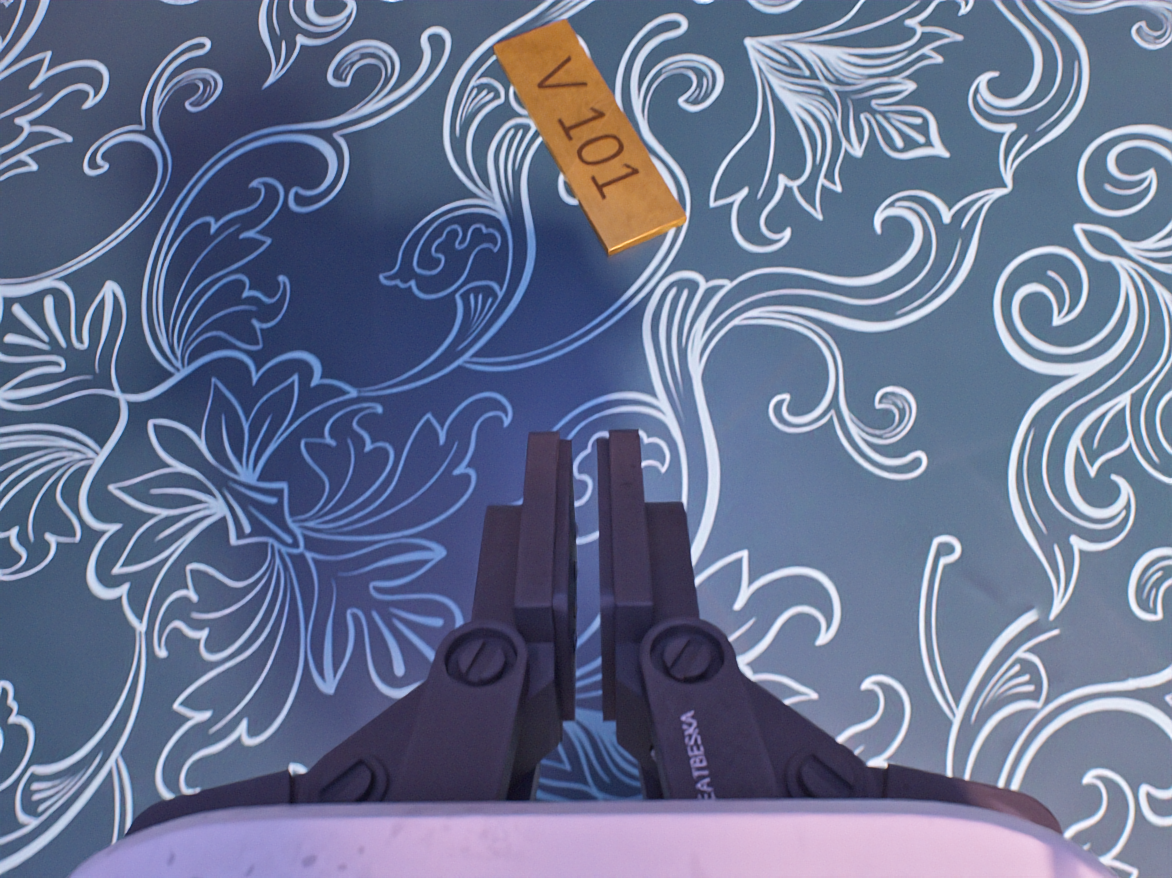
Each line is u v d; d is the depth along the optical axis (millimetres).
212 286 289
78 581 257
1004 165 296
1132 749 233
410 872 73
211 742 240
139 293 289
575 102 304
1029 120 302
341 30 324
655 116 306
